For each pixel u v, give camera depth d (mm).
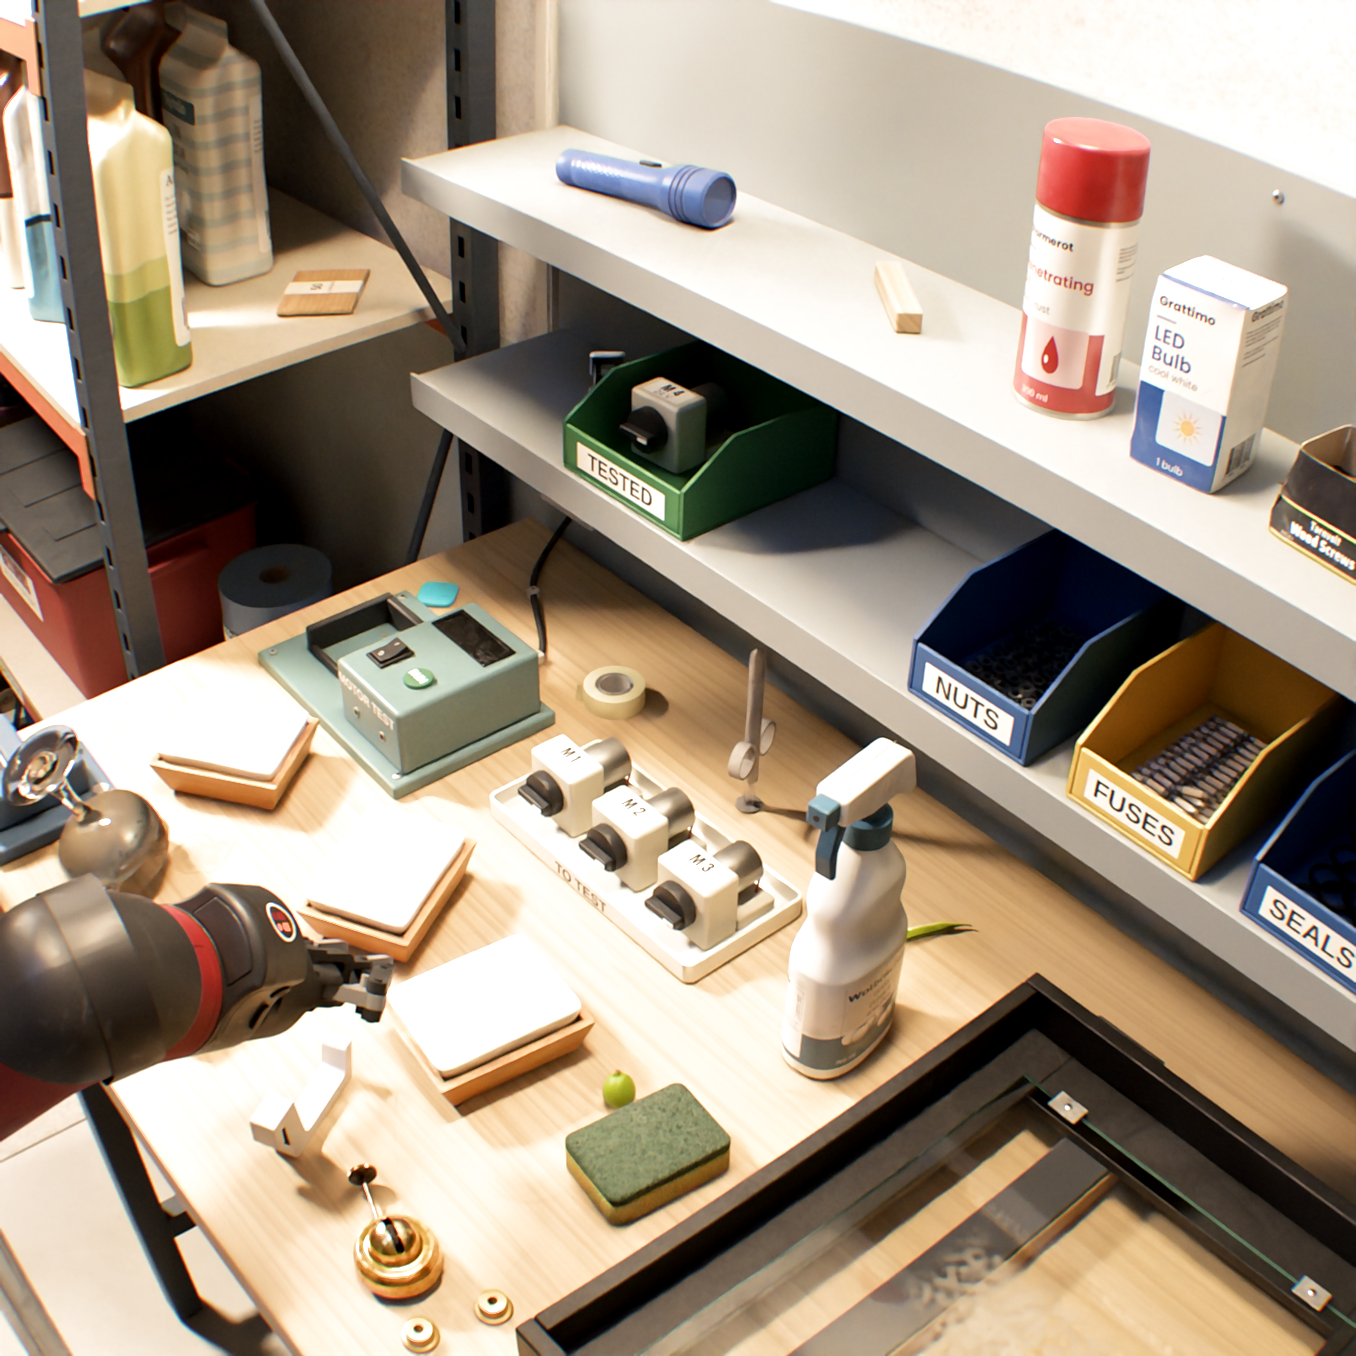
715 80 1219
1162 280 838
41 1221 1939
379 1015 902
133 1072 736
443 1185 1017
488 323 1594
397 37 1578
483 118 1459
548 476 1303
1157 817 931
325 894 1177
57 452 2147
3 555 2116
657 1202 1007
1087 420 945
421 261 1712
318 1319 923
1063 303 901
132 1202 1672
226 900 787
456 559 1625
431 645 1369
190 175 1564
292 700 1429
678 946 1201
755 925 1196
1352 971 847
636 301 1121
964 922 1235
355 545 2129
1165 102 927
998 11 996
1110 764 951
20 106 1411
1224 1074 1110
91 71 1327
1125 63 937
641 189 1188
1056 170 862
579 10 1312
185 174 1577
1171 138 921
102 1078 707
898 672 1088
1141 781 991
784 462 1244
